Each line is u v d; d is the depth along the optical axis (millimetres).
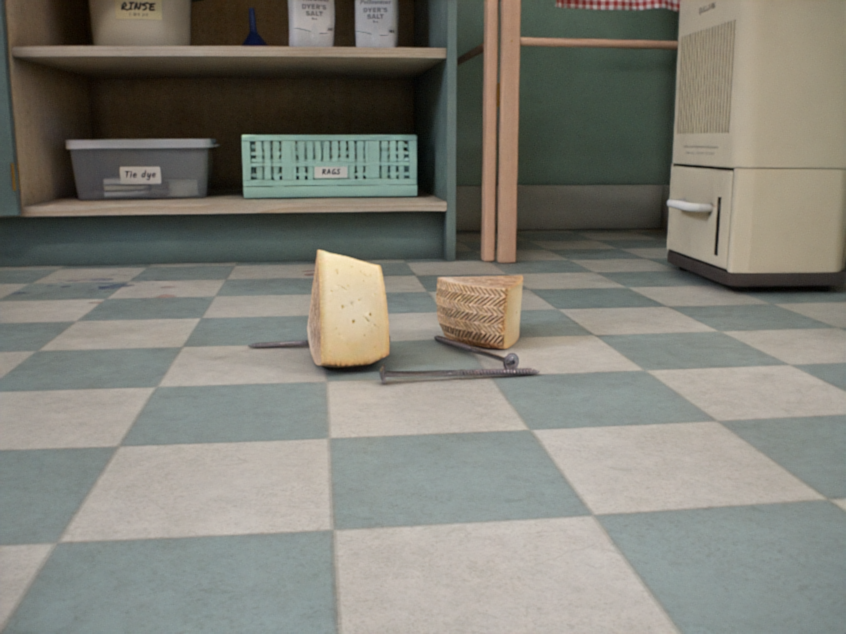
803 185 1286
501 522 526
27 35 1591
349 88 2128
